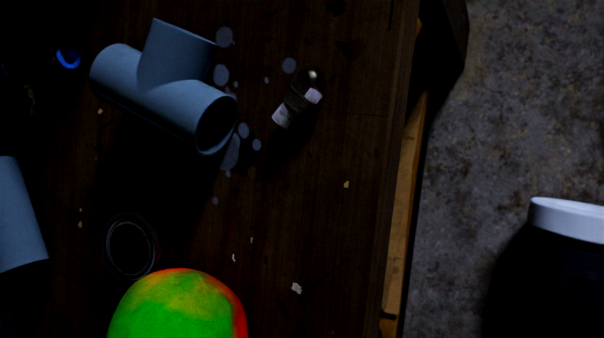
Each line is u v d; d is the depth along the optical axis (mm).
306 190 245
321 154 240
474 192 959
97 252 309
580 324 723
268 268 257
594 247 756
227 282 268
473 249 966
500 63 925
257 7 250
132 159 292
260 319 261
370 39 226
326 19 235
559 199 872
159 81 236
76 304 321
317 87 224
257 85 253
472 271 969
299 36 241
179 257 282
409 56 242
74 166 314
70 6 308
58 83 316
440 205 988
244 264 263
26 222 311
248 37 254
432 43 751
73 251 319
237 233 264
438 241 994
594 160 865
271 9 247
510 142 925
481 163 950
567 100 879
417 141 769
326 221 241
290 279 251
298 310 250
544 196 905
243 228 262
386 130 225
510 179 929
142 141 288
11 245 299
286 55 245
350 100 232
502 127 930
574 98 874
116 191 299
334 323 242
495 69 929
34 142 329
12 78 306
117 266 280
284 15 244
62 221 322
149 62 236
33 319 342
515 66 914
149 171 287
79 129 310
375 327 257
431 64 768
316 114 240
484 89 940
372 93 227
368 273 233
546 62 890
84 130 308
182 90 234
